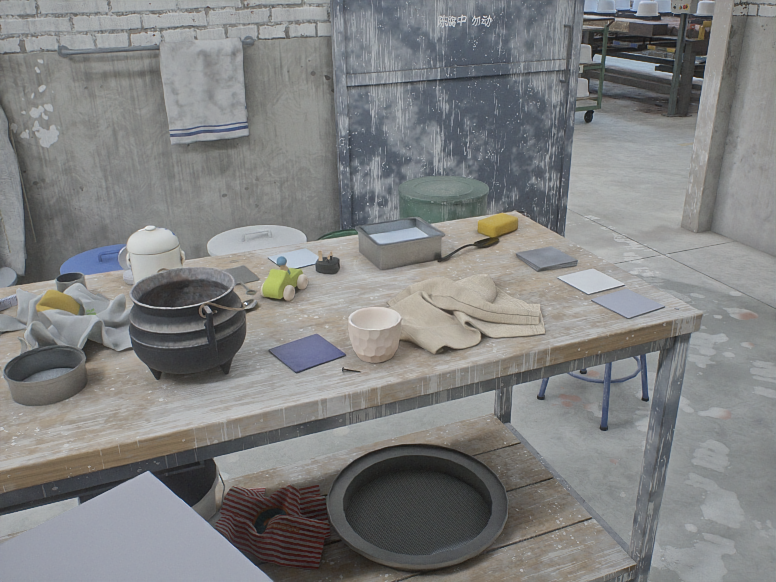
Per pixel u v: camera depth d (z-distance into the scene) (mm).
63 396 1151
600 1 9136
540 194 3704
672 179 5338
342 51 3043
